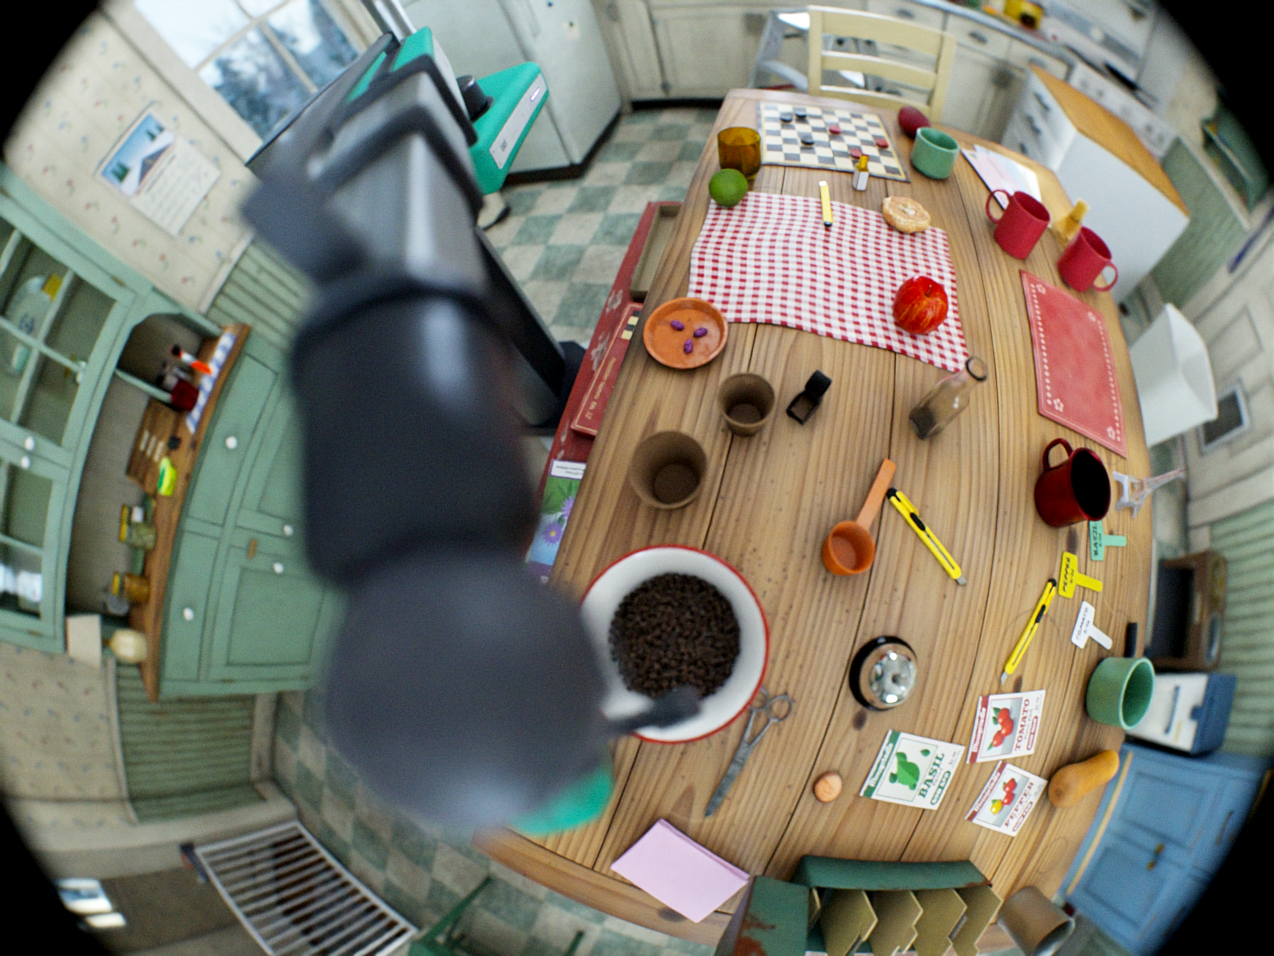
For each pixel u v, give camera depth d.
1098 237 0.319
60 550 0.340
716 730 0.320
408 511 0.079
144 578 0.612
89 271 0.312
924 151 0.483
